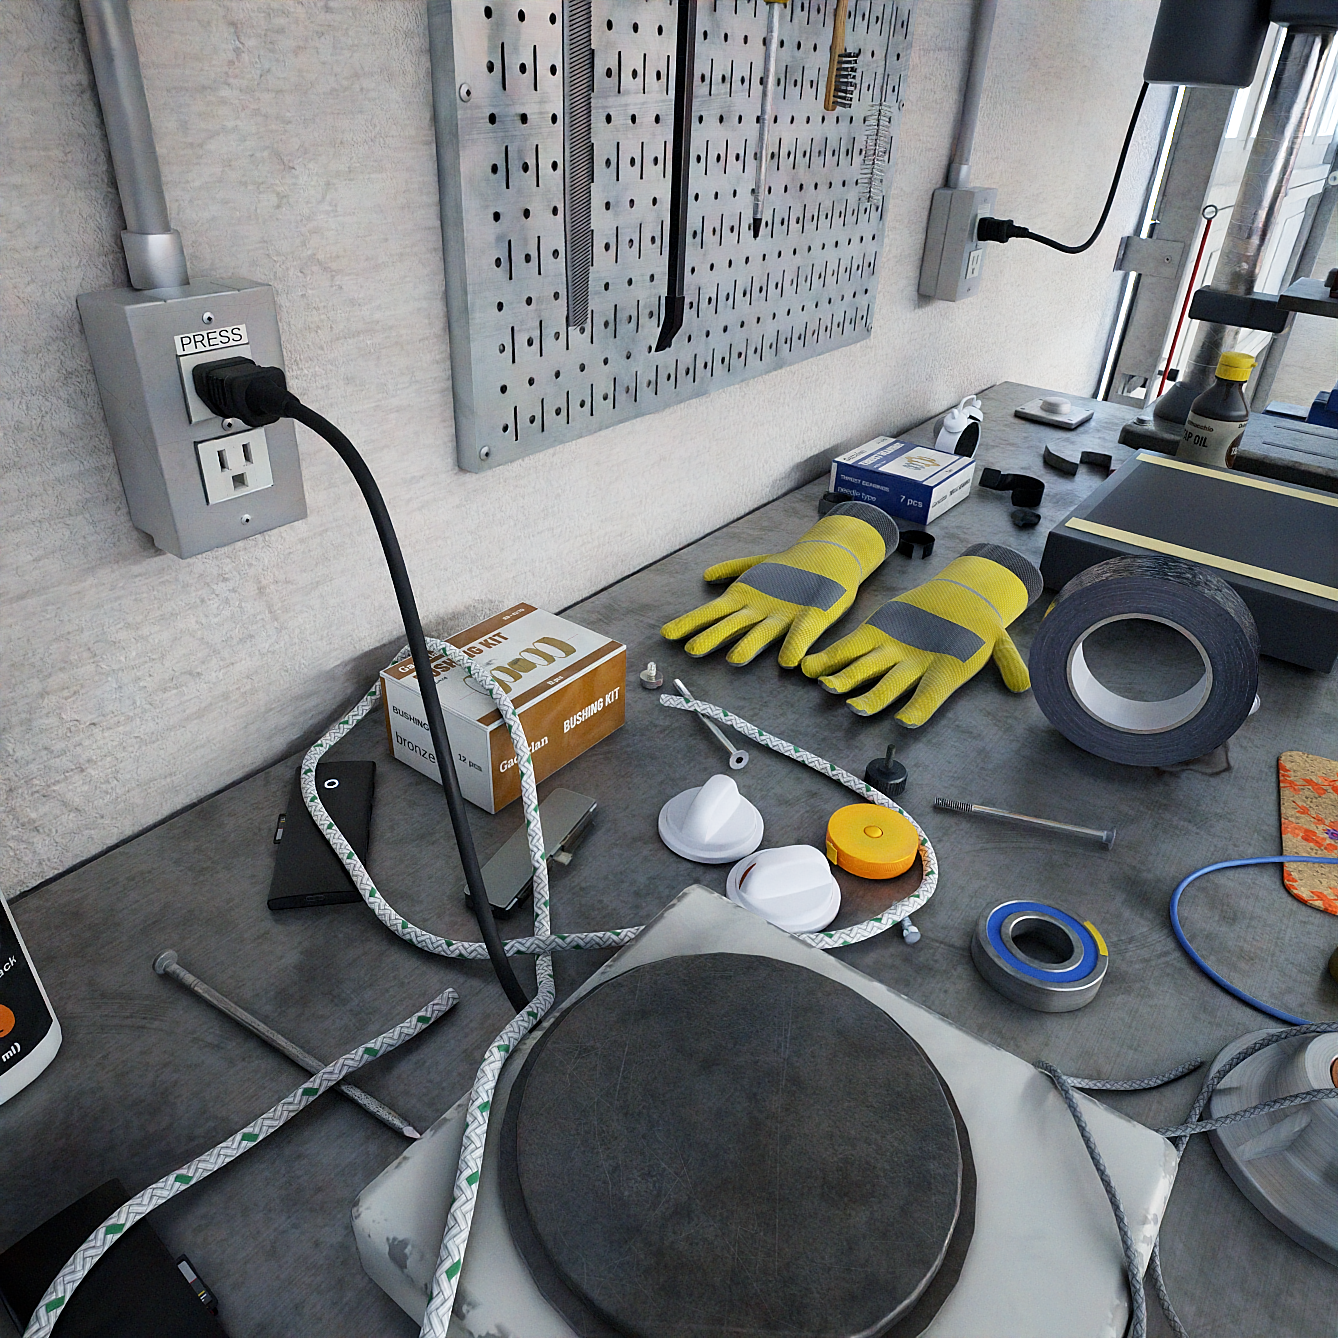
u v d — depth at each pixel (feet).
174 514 1.456
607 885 1.690
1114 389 6.352
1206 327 3.785
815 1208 1.013
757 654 2.354
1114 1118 1.162
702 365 2.604
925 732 2.135
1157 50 3.473
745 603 2.523
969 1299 0.978
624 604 2.581
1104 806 1.941
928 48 3.122
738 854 1.749
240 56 1.454
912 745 2.091
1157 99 5.382
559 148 1.942
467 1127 1.088
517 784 1.862
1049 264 4.834
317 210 1.641
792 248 2.763
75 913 1.575
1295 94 3.336
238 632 1.802
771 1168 1.049
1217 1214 1.232
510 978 1.368
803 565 2.583
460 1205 1.006
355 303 1.763
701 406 2.779
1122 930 1.652
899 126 3.018
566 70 1.749
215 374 1.379
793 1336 0.907
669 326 2.253
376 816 1.815
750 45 2.307
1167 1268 1.171
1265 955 1.617
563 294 2.094
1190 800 1.969
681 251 2.173
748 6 2.252
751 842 1.775
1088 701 2.064
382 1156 1.250
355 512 1.925
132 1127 1.265
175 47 1.378
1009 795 1.957
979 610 2.421
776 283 2.874
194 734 1.800
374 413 1.880
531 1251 0.988
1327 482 3.527
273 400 1.347
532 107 1.852
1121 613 1.928
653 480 2.714
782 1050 1.178
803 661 2.292
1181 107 5.533
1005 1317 0.965
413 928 1.548
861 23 2.652
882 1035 1.204
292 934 1.561
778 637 2.409
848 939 1.576
